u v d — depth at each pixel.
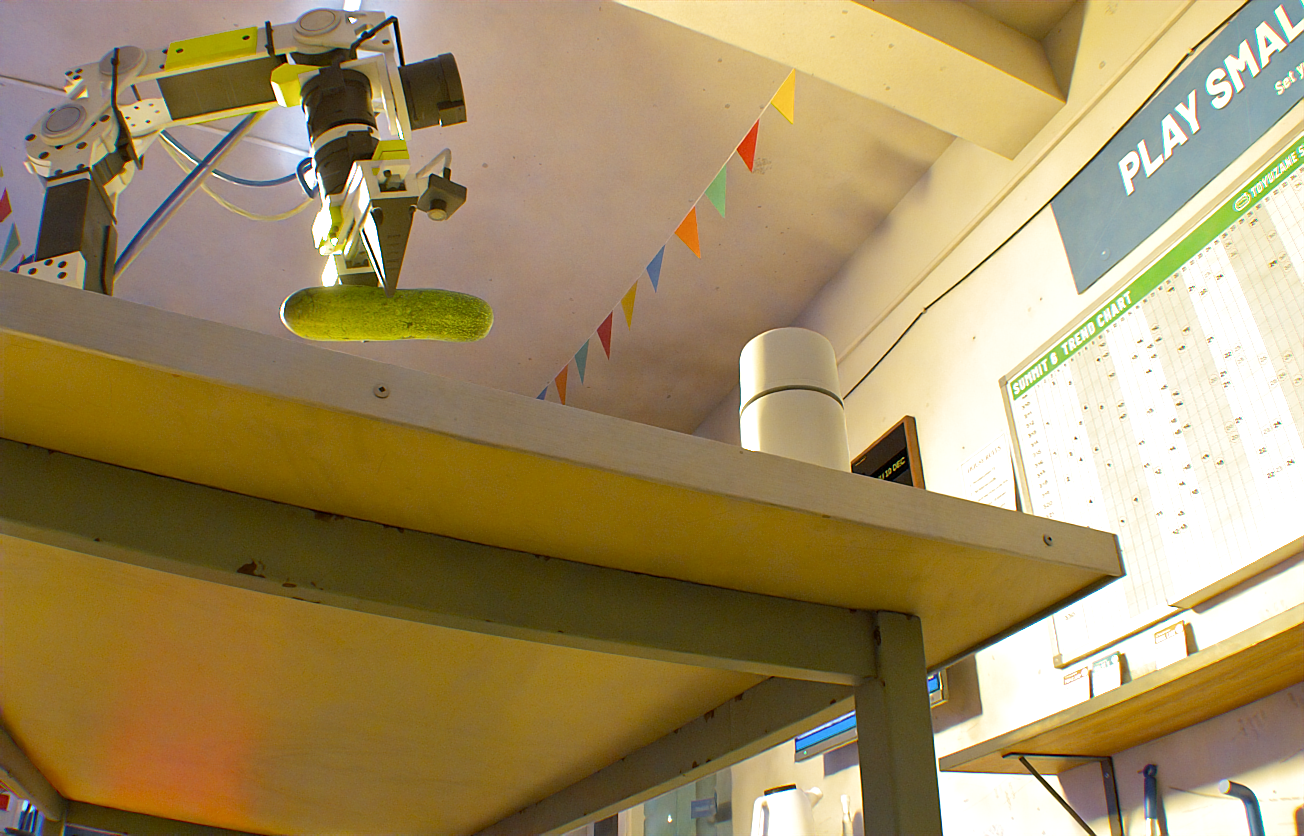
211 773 1.014
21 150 3.090
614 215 3.486
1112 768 1.970
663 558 0.487
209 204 3.383
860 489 0.456
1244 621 1.762
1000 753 1.887
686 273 3.752
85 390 0.361
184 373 0.345
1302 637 1.364
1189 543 1.928
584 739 0.797
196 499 0.421
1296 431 1.731
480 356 4.199
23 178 3.207
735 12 2.428
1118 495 2.157
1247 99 2.006
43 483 0.391
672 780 0.754
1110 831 1.924
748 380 0.641
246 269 3.695
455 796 1.036
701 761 0.709
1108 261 2.364
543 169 3.294
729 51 2.882
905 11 2.494
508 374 4.312
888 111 3.070
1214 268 2.016
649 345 4.137
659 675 0.647
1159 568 1.989
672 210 3.465
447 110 0.783
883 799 0.493
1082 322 2.400
